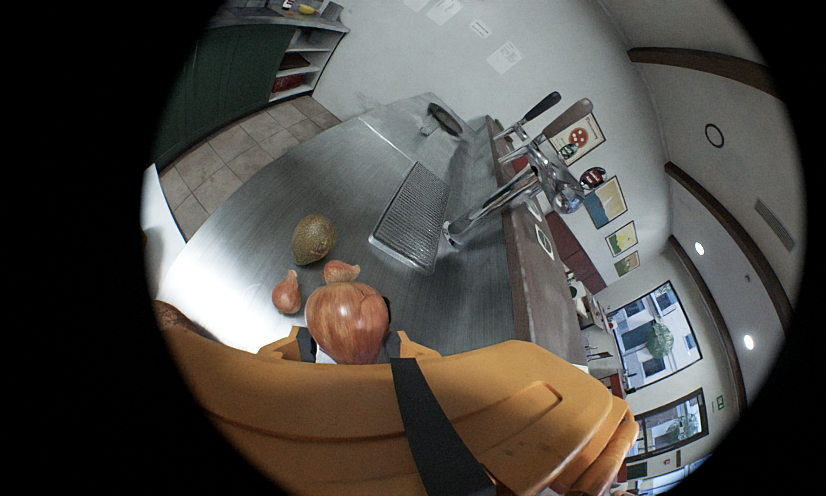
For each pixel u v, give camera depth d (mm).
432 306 420
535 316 300
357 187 431
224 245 132
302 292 223
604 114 1593
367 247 375
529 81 1478
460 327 441
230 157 578
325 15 708
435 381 58
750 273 562
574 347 353
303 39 808
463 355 81
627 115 1546
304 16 525
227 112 457
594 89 1437
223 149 524
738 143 461
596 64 1258
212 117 339
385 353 99
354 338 70
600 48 1134
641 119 1535
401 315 349
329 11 694
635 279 3409
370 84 1463
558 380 61
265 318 151
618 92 1401
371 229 407
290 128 1101
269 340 139
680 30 368
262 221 209
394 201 476
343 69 1306
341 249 324
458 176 922
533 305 315
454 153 1054
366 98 1556
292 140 1092
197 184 329
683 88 783
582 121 1680
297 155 318
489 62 1376
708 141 834
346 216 369
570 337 365
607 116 1601
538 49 1257
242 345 98
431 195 618
